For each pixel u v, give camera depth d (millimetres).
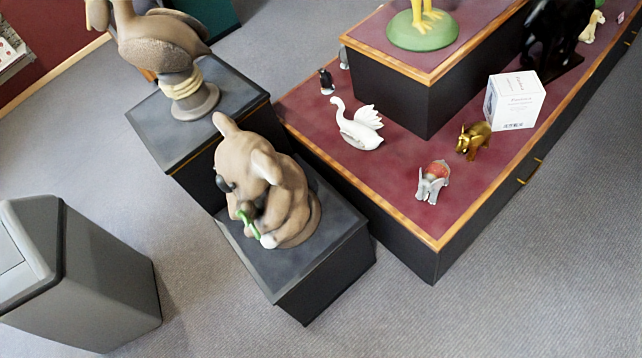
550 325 1191
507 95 1062
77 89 2916
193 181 1170
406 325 1306
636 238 1285
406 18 1091
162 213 1874
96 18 949
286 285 1083
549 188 1502
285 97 1519
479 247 1421
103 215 1958
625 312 1145
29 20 2786
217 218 1287
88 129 2505
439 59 1017
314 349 1321
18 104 3068
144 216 1888
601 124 1632
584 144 1589
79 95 2843
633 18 1420
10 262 947
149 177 2059
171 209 1877
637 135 1550
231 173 895
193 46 987
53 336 1189
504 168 1102
